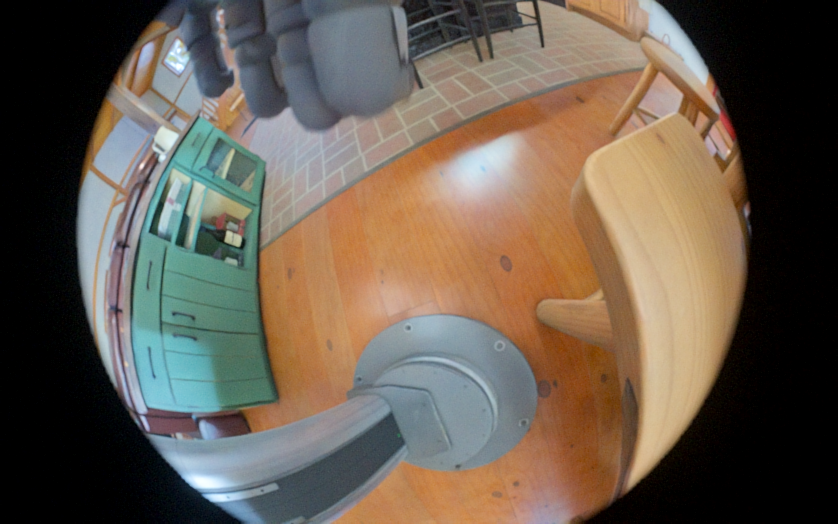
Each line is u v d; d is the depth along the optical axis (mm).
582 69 611
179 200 541
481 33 932
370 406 341
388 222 728
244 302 725
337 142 1023
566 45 692
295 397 639
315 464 147
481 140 694
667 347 50
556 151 573
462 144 718
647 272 81
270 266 931
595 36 627
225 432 458
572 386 349
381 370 523
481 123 719
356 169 883
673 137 77
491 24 864
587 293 423
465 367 408
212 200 820
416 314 590
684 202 68
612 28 548
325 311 713
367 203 793
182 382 250
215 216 860
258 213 1124
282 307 811
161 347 241
